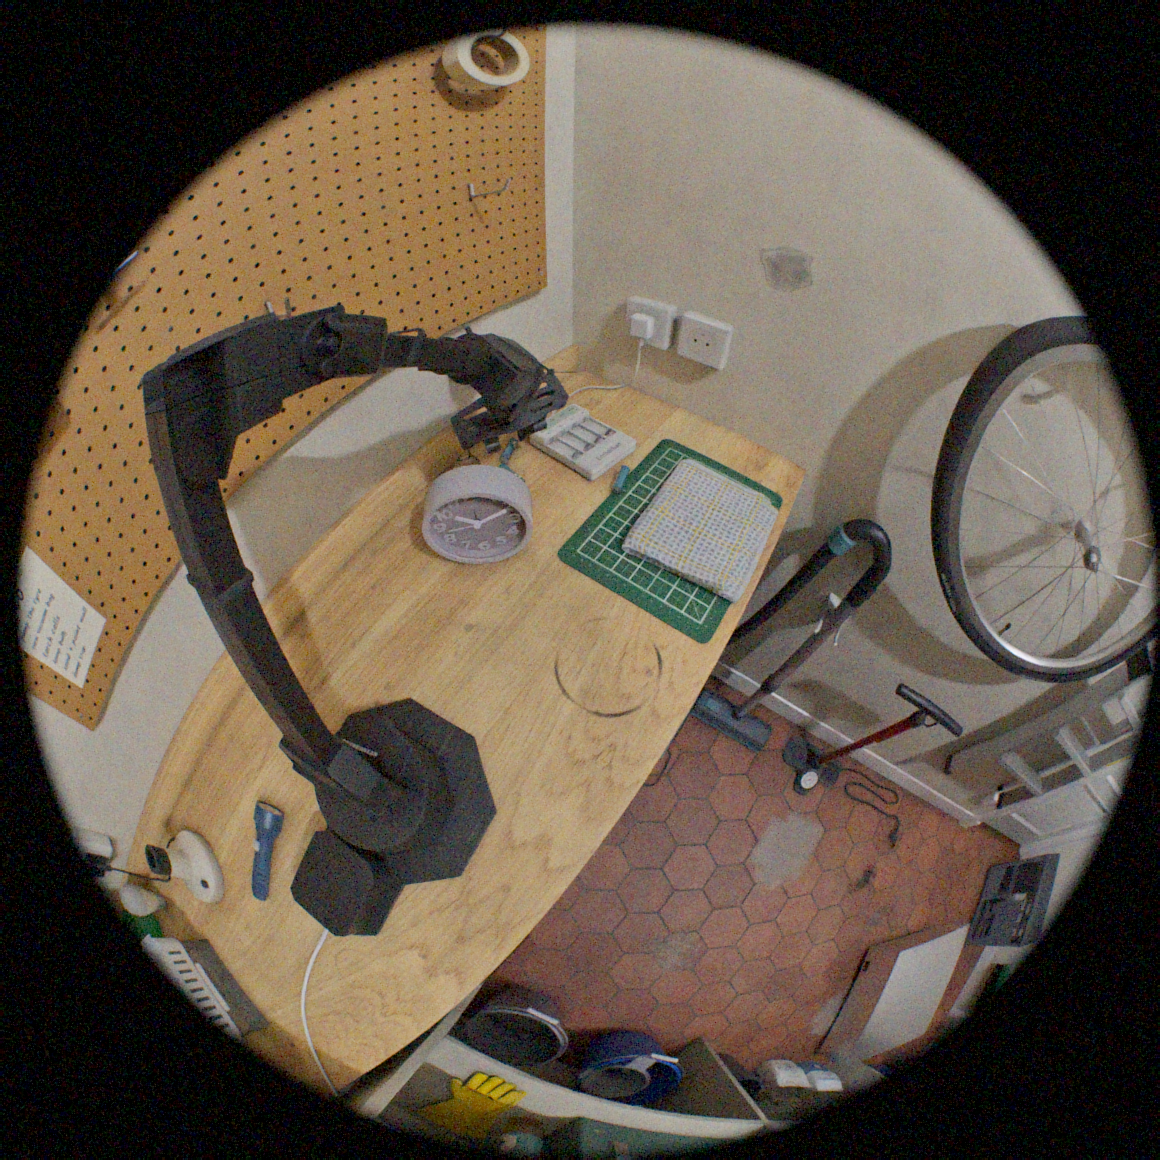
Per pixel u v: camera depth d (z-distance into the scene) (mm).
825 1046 498
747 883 1029
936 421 414
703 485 583
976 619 491
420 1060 232
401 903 320
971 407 301
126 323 81
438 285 393
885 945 735
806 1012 678
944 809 1041
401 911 314
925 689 790
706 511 557
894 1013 423
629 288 574
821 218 297
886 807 1110
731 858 1079
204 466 100
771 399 595
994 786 758
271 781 371
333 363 125
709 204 373
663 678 461
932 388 383
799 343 487
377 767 325
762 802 1170
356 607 499
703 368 628
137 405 146
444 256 366
